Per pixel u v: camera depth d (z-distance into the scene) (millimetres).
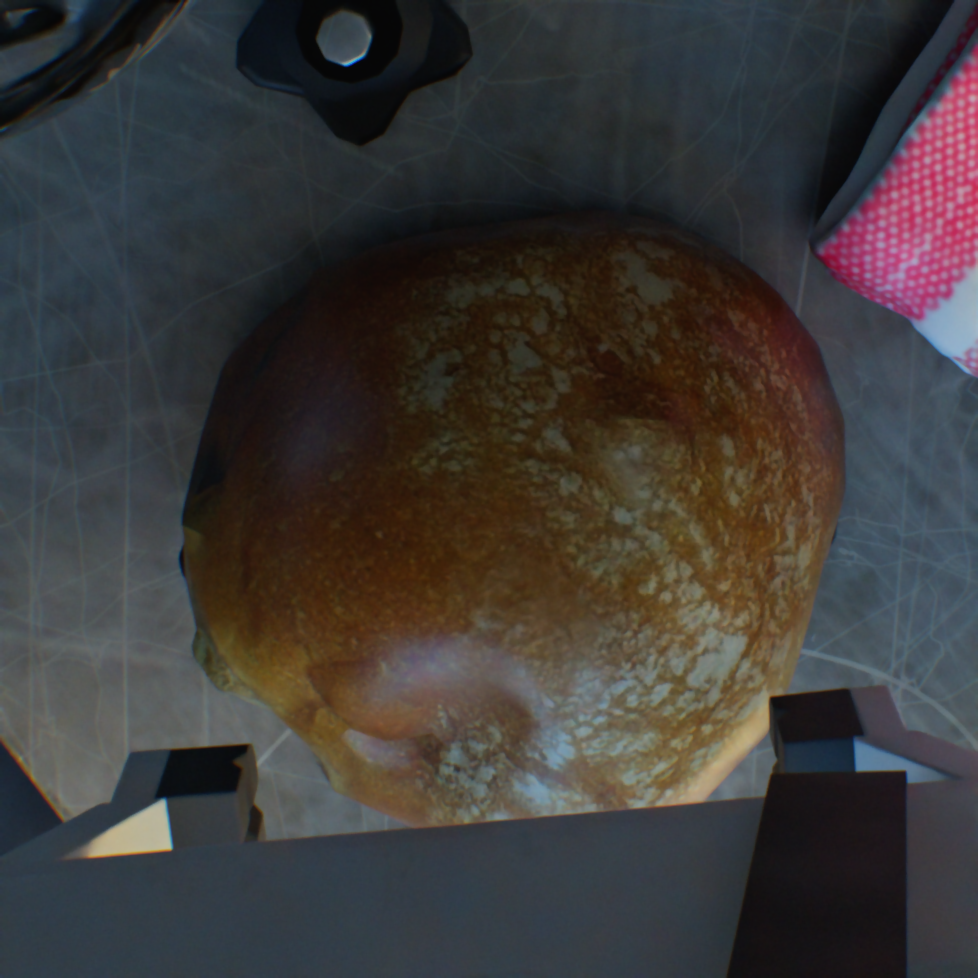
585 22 373
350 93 361
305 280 379
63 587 388
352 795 362
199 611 357
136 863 234
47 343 379
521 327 336
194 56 370
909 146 354
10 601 388
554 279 340
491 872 226
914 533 395
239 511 344
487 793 346
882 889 201
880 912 195
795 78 377
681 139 378
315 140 374
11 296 377
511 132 376
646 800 347
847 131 379
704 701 340
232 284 379
